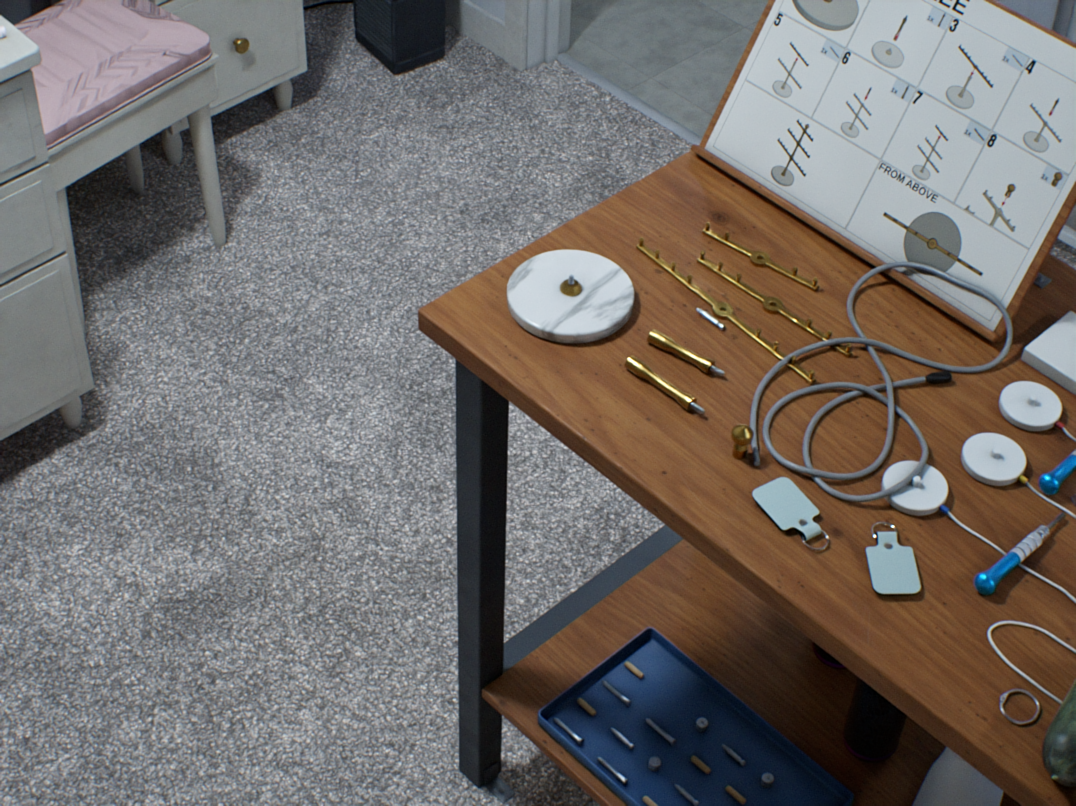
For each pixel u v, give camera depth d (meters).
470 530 2.034
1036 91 1.765
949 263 1.830
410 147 3.457
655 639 2.286
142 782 2.390
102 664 2.533
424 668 2.545
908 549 1.588
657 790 2.122
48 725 2.452
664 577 2.370
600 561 2.700
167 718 2.469
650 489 1.646
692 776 2.138
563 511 2.772
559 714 2.201
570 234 1.915
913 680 1.490
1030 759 1.432
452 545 2.716
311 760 2.425
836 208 1.912
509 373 1.754
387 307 3.112
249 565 2.677
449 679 2.532
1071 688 1.445
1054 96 1.753
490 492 1.986
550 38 3.636
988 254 1.802
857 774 2.146
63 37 2.874
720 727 2.191
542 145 3.470
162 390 2.949
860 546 1.599
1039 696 1.479
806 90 1.932
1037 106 1.765
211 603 2.622
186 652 2.554
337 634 2.586
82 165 2.819
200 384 2.961
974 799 1.952
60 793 2.371
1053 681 1.491
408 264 3.198
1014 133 1.781
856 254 1.883
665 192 1.973
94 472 2.809
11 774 2.390
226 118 3.517
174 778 2.396
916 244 1.853
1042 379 1.766
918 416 1.723
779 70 1.953
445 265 3.198
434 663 2.552
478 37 3.719
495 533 2.044
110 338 3.039
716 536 1.605
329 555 2.696
